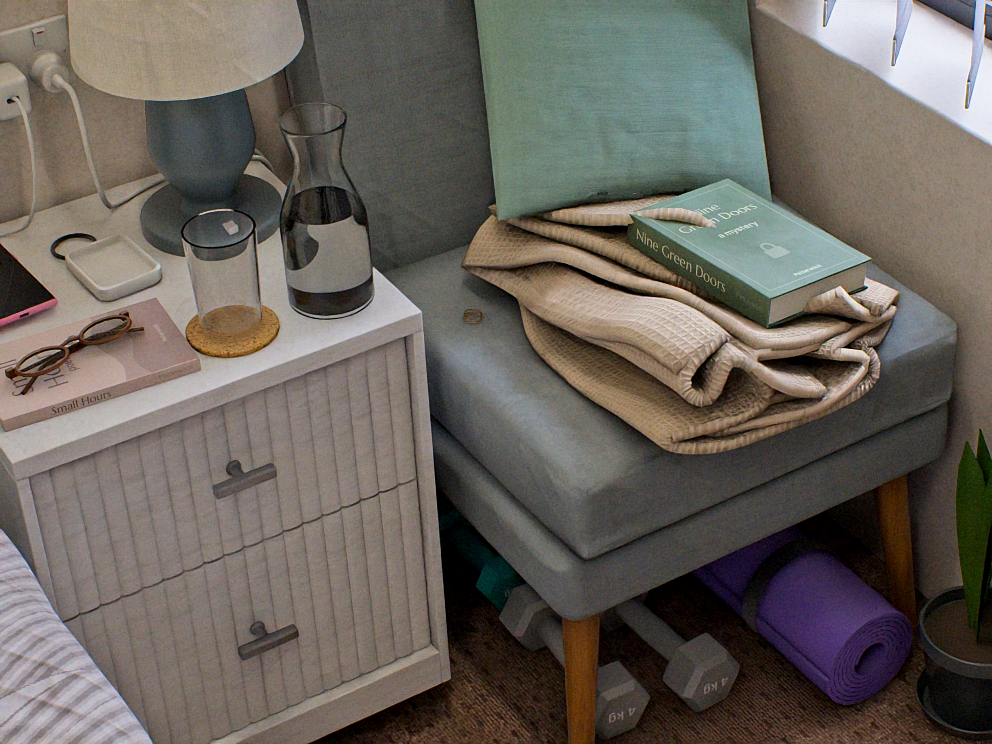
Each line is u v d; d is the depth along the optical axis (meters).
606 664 2.439
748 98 2.306
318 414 2.071
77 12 2.014
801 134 2.408
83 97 2.221
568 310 2.102
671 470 2.070
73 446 1.918
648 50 2.220
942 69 2.256
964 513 2.239
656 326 2.002
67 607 2.022
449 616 2.518
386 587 2.237
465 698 2.404
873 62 2.276
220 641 2.149
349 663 2.263
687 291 2.134
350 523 2.164
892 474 2.274
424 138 2.279
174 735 2.179
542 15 2.167
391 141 2.261
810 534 2.610
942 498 2.409
